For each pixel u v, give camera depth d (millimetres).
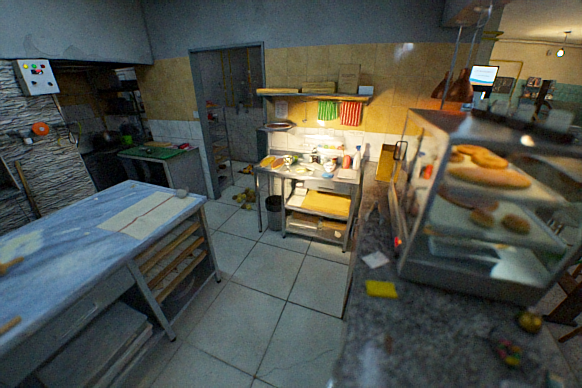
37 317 686
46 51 1619
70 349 1049
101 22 1959
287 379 1257
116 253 1001
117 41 2144
